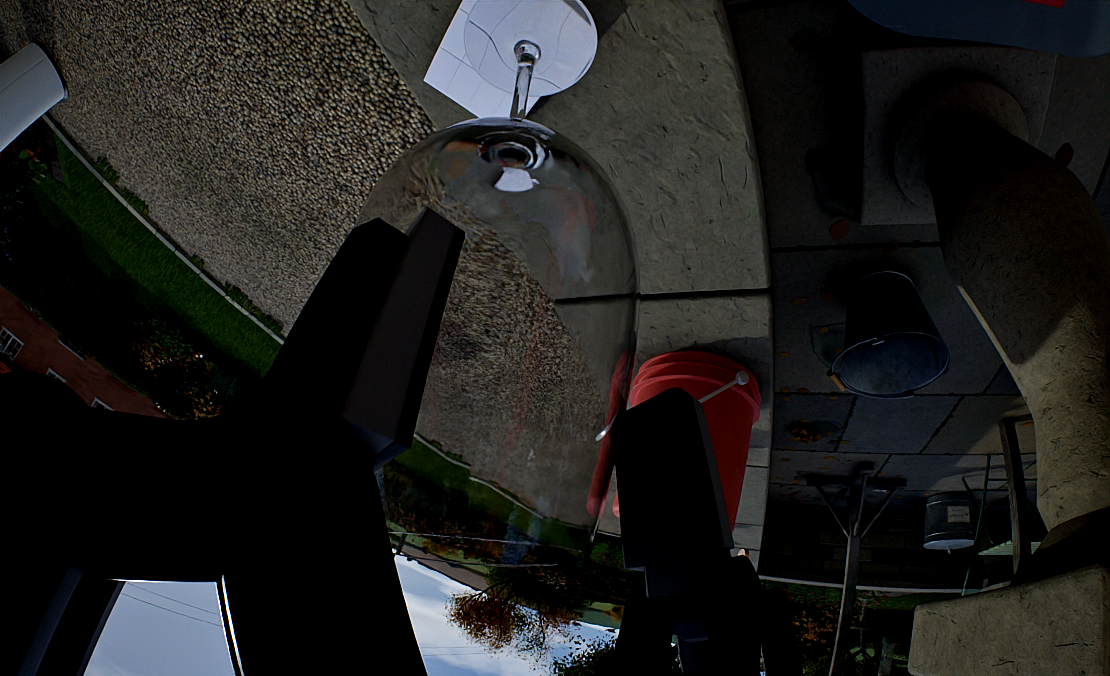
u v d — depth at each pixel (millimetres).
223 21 645
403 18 236
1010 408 946
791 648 61
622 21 205
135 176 1396
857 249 807
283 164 1072
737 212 299
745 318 397
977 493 1520
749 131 240
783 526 2416
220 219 1493
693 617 62
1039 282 232
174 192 1415
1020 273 256
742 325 408
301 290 1832
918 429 1279
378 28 246
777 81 591
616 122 271
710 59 208
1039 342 231
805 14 468
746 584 59
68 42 680
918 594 4634
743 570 62
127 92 897
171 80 831
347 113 850
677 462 78
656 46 213
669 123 257
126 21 629
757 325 399
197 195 1377
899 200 584
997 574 1394
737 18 525
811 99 590
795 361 1244
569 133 292
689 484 74
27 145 1211
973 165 324
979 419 1070
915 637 270
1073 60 233
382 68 722
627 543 77
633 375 572
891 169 536
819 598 3786
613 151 293
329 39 674
